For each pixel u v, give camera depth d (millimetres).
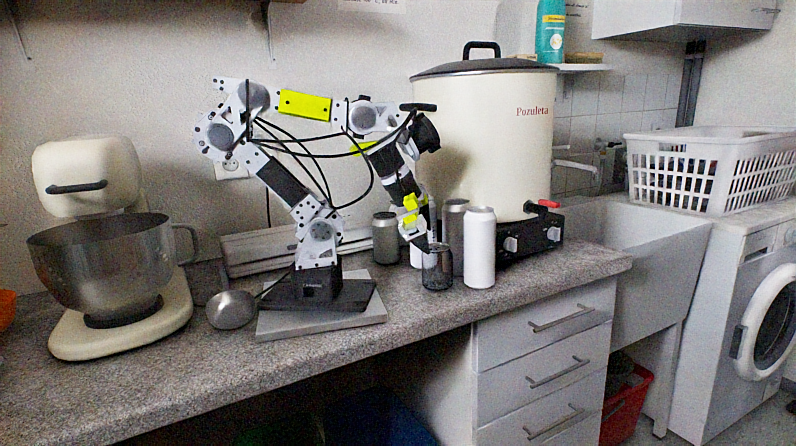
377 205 1325
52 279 635
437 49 1293
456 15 1296
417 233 745
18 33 835
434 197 997
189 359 666
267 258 999
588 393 1113
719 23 1414
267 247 987
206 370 635
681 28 1416
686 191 1418
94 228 788
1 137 870
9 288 936
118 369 649
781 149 1404
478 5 1324
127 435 555
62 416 551
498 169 916
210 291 918
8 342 746
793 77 1580
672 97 1908
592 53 1480
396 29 1216
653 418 1643
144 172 1005
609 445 1517
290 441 1164
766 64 1643
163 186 1031
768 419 1633
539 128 923
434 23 1268
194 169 1054
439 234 1020
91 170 610
